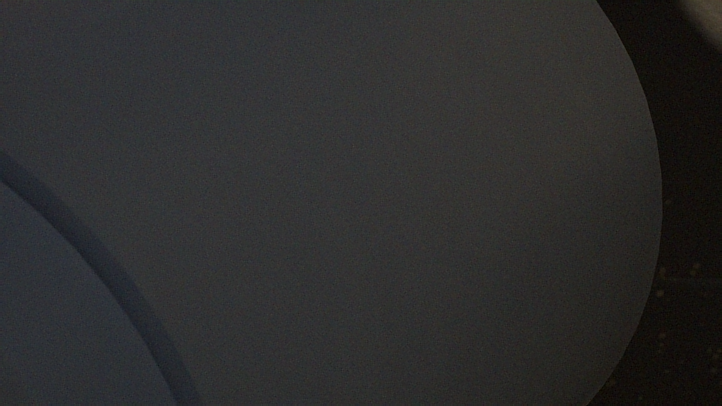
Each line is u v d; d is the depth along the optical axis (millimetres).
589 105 128
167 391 72
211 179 81
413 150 99
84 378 71
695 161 266
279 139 88
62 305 71
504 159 109
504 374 105
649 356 276
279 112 90
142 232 74
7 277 71
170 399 72
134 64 85
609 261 127
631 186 134
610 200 128
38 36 84
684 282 271
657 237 143
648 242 140
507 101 114
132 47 87
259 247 80
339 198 89
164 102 83
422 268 94
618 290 132
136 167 77
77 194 73
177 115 83
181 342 72
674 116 265
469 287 99
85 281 72
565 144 121
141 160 78
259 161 85
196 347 73
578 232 120
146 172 77
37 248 71
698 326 272
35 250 71
